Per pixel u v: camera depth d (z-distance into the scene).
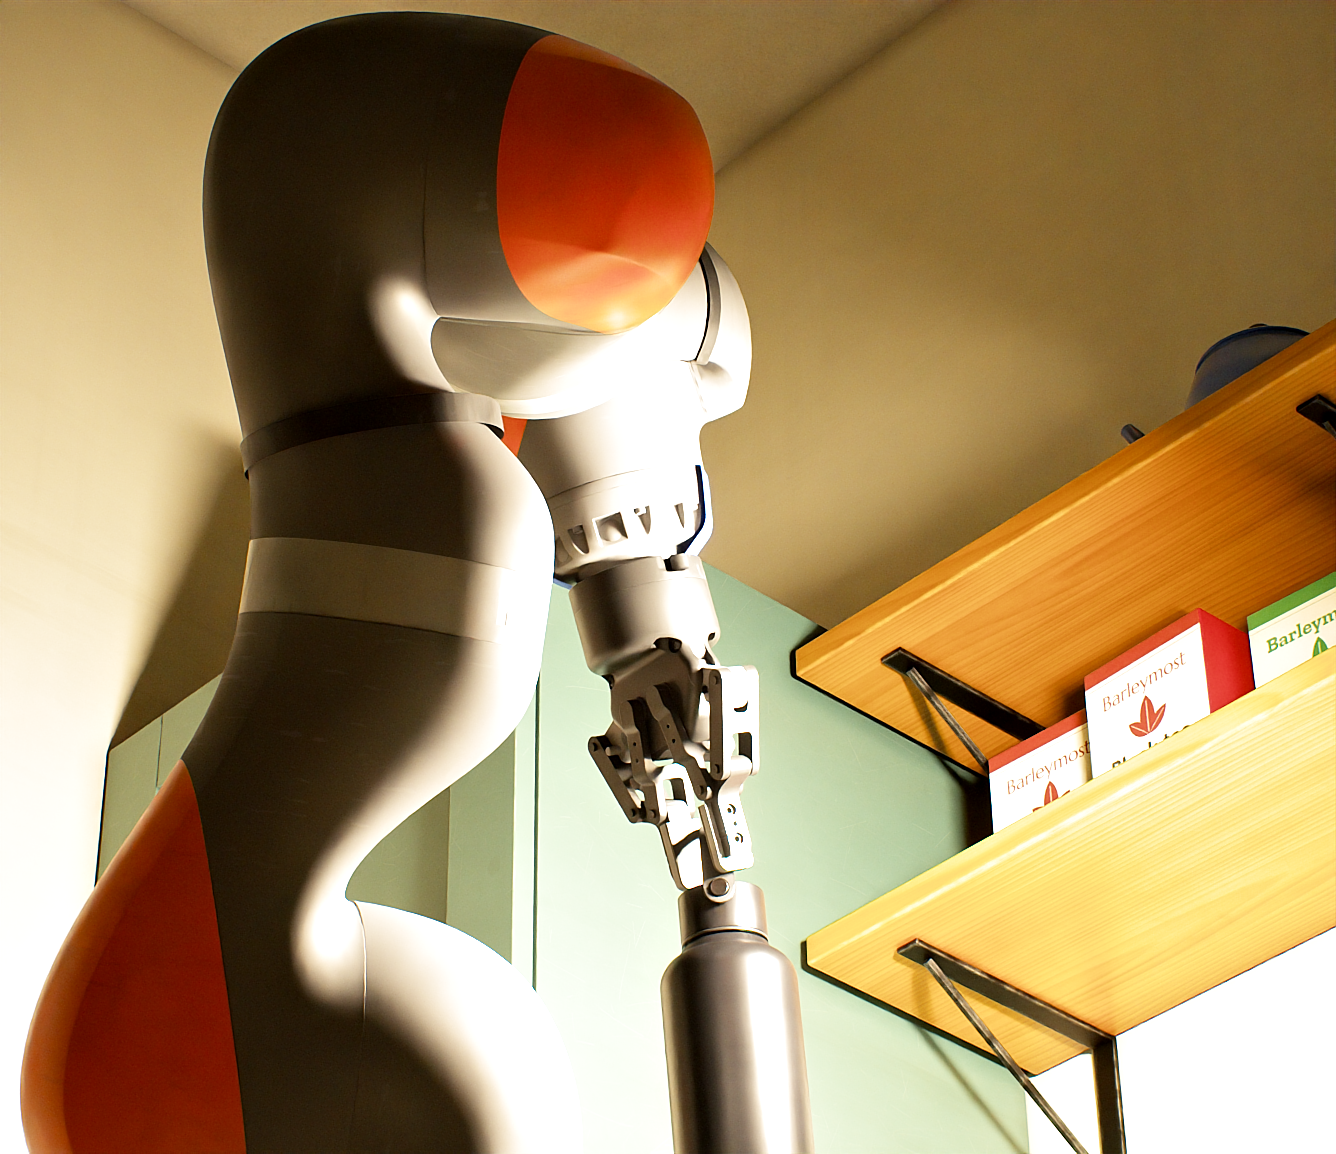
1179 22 3.236
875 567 3.241
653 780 2.072
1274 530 2.713
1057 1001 2.744
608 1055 2.530
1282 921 2.660
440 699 1.647
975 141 3.388
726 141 3.657
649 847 2.659
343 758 1.634
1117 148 3.229
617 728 2.109
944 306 3.321
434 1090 1.615
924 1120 2.735
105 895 1.647
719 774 2.027
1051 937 2.674
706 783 2.037
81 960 1.633
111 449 3.217
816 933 2.706
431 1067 1.618
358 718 1.636
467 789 2.634
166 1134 1.602
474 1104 1.620
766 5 3.512
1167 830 2.565
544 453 2.065
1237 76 3.147
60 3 3.437
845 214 3.495
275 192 1.681
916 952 2.678
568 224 1.667
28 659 3.038
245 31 3.532
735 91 3.603
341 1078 1.605
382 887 2.679
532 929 2.538
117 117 3.420
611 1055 2.532
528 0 3.504
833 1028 2.710
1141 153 3.201
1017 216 3.295
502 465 1.684
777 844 2.762
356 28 1.697
